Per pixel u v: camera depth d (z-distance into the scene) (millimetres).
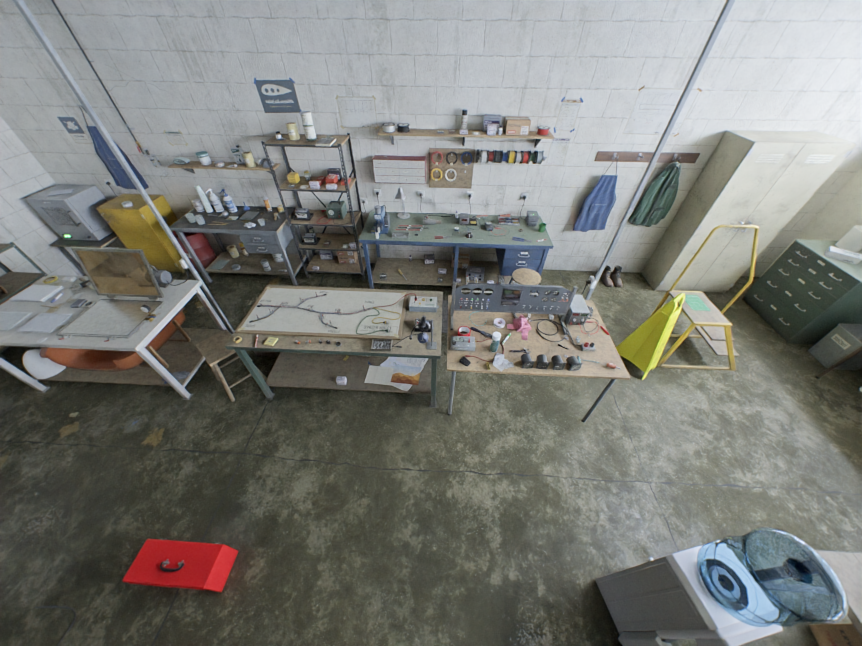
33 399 3086
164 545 2050
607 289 4393
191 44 3104
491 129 3284
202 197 3976
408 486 2532
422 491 2506
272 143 3321
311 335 2572
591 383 3258
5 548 2231
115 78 3336
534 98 3258
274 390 3173
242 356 2638
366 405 3056
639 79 3108
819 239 3916
